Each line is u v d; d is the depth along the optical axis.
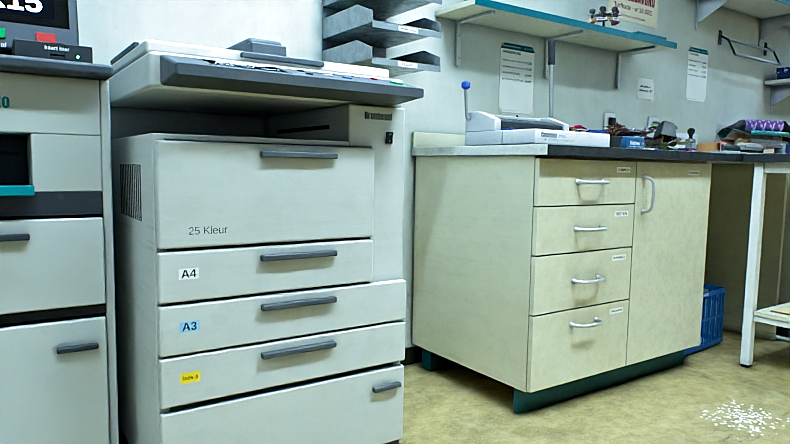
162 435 1.205
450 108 2.465
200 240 1.210
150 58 1.159
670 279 2.304
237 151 1.236
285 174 1.301
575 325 1.978
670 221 2.269
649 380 2.313
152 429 1.260
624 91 3.098
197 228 1.204
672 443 1.782
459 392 2.156
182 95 1.296
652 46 2.873
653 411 2.016
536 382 1.921
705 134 3.566
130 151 1.338
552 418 1.945
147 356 1.273
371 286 1.452
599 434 1.834
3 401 1.222
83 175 1.284
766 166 2.394
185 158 1.179
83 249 1.281
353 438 1.464
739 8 3.577
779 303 2.979
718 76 3.591
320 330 1.383
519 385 1.944
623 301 2.146
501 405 2.044
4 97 1.193
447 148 2.185
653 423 1.920
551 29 2.567
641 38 2.746
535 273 1.874
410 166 2.377
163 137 1.174
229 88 1.224
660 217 2.230
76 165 1.275
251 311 1.284
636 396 2.147
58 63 1.189
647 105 3.219
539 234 1.869
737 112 3.751
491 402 2.069
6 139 1.318
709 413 2.007
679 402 2.098
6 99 1.195
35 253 1.231
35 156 1.232
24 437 1.249
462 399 2.091
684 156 2.207
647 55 3.181
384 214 1.482
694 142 2.576
